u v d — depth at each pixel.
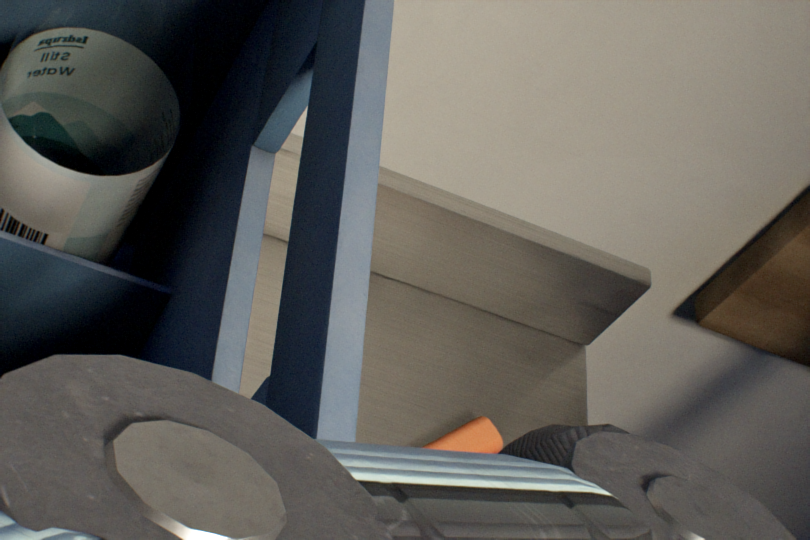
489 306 0.665
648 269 0.651
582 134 0.599
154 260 0.507
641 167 0.613
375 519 0.070
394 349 0.629
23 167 0.426
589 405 0.776
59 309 0.455
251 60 0.450
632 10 0.539
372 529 0.069
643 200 0.632
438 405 0.622
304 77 0.375
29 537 0.055
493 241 0.625
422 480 0.077
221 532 0.061
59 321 0.461
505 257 0.634
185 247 0.450
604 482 0.089
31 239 0.450
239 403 0.074
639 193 0.628
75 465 0.061
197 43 0.482
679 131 0.593
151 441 0.065
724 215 0.636
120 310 0.454
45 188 0.429
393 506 0.072
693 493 0.093
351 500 0.070
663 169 0.614
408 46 0.563
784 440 0.798
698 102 0.578
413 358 0.631
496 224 0.618
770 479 0.837
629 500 0.088
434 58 0.568
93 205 0.438
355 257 0.278
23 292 0.449
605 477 0.090
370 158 0.297
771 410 0.771
